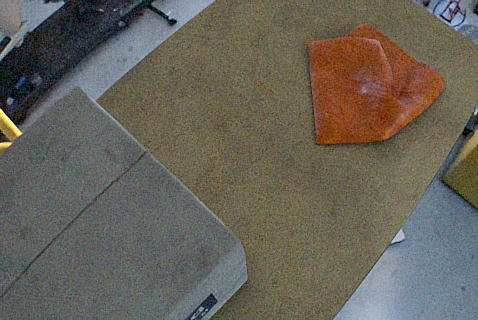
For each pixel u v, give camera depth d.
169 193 0.433
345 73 0.802
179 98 0.799
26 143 0.460
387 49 0.840
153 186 0.436
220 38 0.859
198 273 0.400
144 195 0.432
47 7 3.422
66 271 0.398
